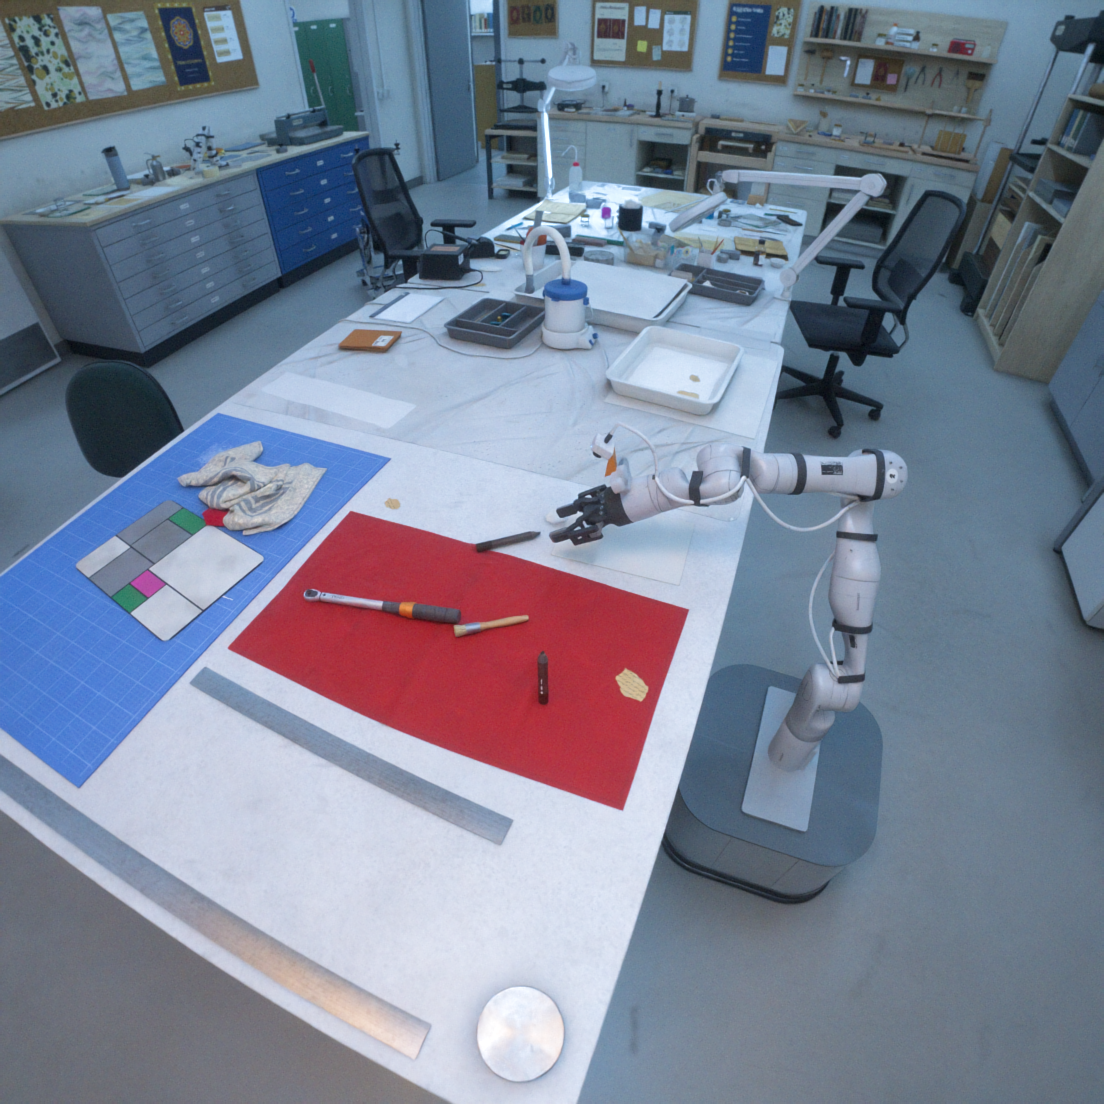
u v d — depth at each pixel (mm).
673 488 1005
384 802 814
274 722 895
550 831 790
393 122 5847
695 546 1182
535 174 6181
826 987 1224
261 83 4251
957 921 1307
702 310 2016
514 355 1748
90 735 862
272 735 882
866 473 990
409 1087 1095
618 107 5364
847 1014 1182
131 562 1135
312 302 3996
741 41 4664
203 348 3530
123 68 3268
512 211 5642
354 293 4089
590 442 1428
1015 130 4321
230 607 1059
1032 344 3231
